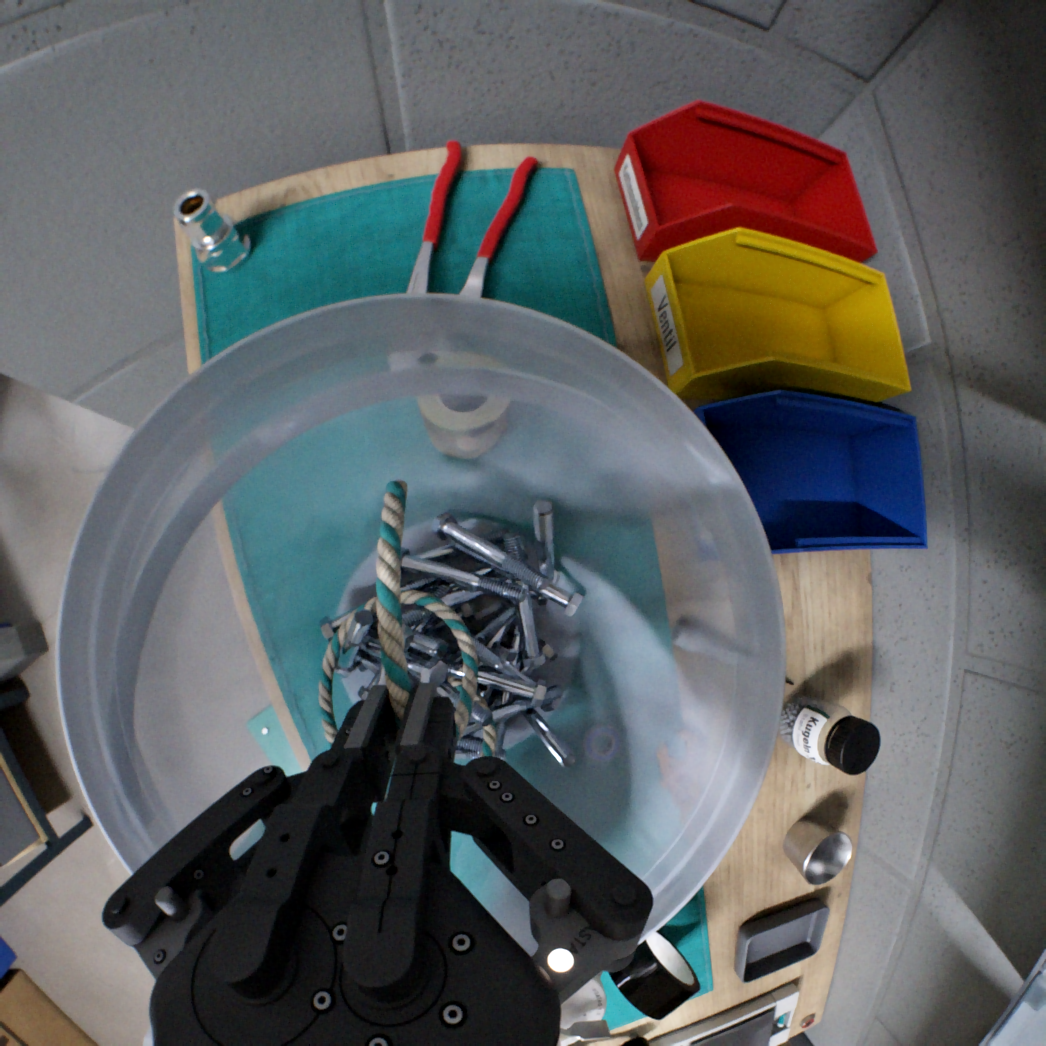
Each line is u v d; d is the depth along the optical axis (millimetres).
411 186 96
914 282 142
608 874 87
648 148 100
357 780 102
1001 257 84
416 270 131
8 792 484
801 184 124
